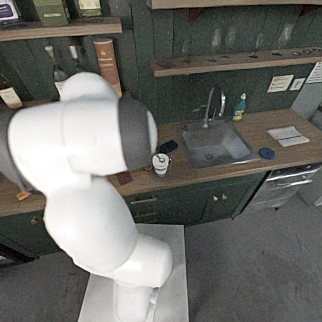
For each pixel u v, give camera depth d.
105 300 0.632
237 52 1.105
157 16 0.898
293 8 0.987
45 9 0.690
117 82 0.970
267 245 1.607
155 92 1.194
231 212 1.597
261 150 1.135
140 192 0.996
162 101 1.252
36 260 1.551
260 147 1.189
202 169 1.062
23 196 0.932
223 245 1.615
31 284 1.426
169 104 1.280
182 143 1.224
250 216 1.806
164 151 1.134
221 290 1.381
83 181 0.215
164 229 0.811
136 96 1.188
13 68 0.936
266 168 1.074
